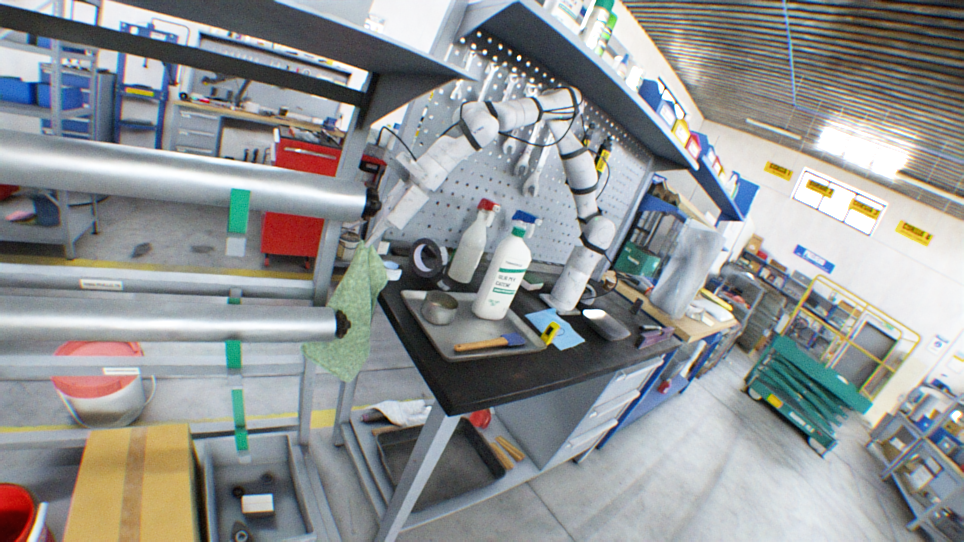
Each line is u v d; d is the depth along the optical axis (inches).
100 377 28.84
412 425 50.02
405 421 48.78
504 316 36.75
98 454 21.05
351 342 32.08
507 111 27.20
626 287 70.12
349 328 28.32
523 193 43.02
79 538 14.99
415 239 39.62
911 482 87.98
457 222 41.66
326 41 15.88
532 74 35.41
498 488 45.84
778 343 131.05
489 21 27.40
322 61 131.02
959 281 153.93
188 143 103.75
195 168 14.82
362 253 29.36
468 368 26.22
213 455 33.43
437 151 26.37
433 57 14.13
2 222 39.52
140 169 12.72
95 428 27.38
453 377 24.53
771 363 135.29
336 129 152.16
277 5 9.75
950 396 90.39
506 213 45.24
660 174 278.38
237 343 20.24
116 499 19.13
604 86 33.78
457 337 29.52
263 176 17.61
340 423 46.59
